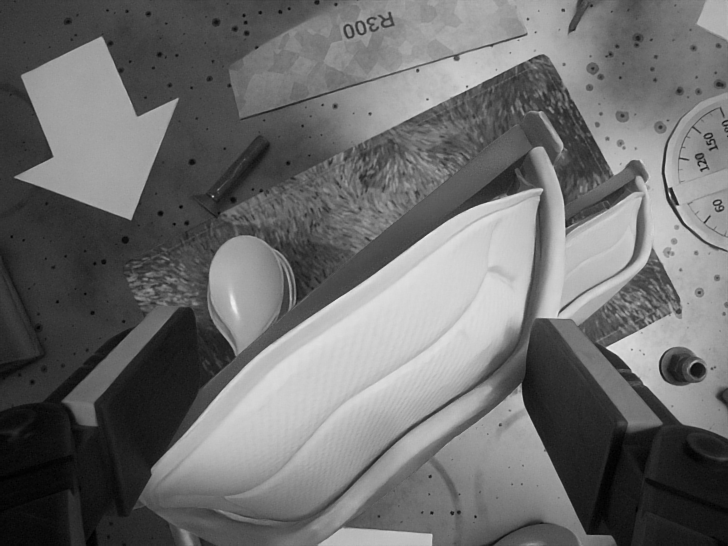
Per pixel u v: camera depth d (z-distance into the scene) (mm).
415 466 129
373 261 136
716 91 341
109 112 346
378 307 78
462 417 107
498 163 123
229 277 302
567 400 84
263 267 302
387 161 340
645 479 55
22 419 60
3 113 349
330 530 109
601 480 70
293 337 73
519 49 345
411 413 107
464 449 330
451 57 346
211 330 335
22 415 61
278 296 297
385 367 86
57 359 338
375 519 328
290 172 343
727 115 337
